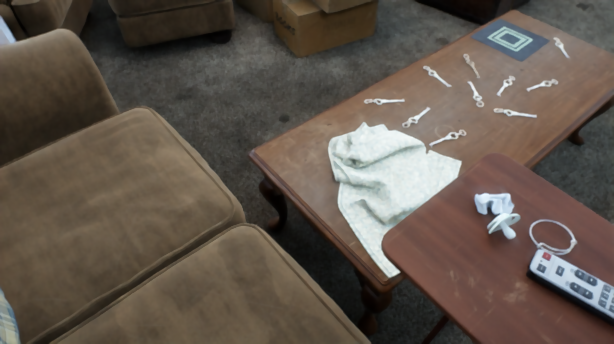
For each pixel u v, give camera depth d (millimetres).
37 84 1063
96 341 754
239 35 2294
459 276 628
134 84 1994
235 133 1770
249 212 1490
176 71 2065
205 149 1703
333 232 983
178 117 1834
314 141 1185
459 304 598
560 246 663
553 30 1604
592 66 1442
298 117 1837
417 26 2363
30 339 775
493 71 1417
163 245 902
